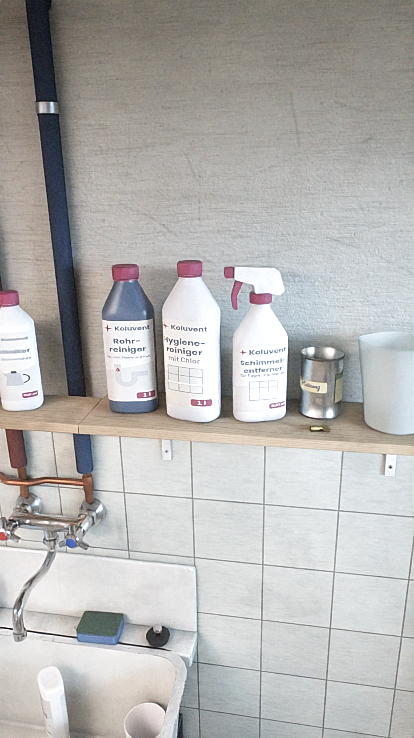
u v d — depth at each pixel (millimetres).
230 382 1051
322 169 899
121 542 1221
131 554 1228
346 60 843
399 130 862
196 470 1127
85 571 1253
